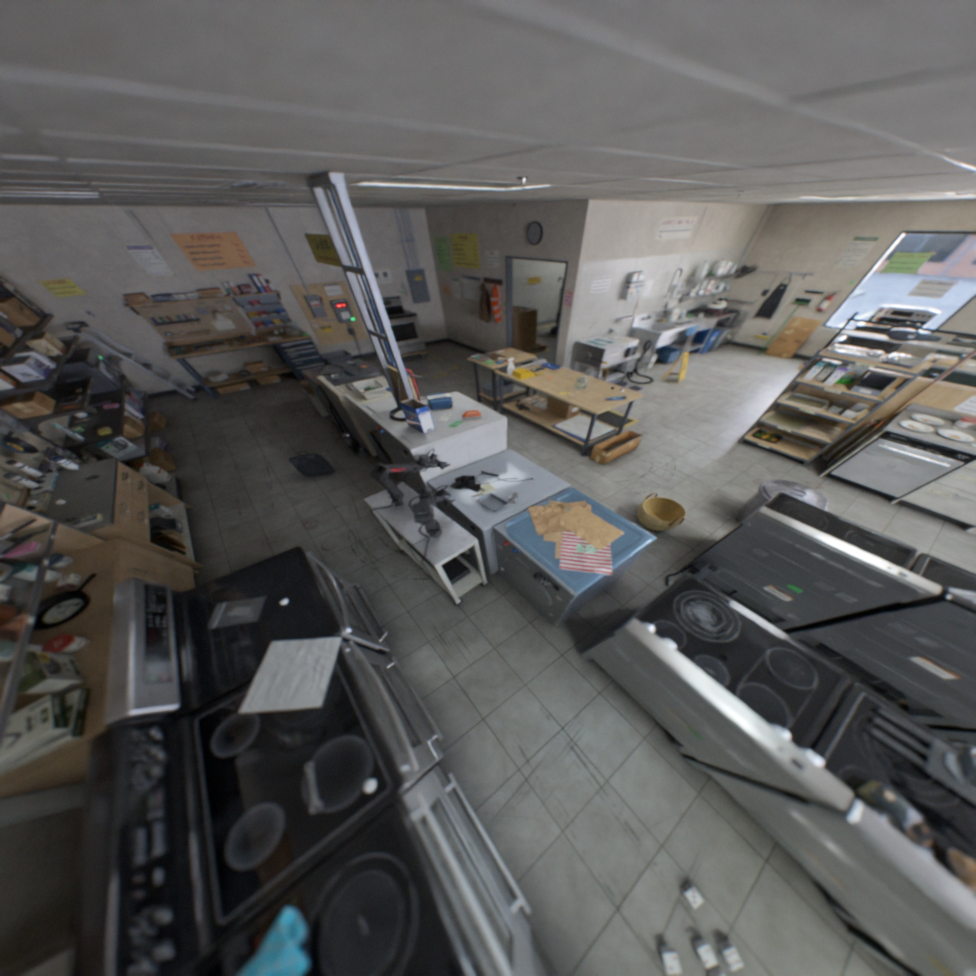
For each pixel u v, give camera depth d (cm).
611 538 184.7
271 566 178.7
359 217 525.6
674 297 531.7
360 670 150.0
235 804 105.7
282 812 104.2
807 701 126.9
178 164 121.5
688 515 315.6
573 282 436.1
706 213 481.6
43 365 287.3
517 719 187.8
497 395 487.5
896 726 120.4
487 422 224.5
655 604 159.1
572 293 447.1
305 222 493.8
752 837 151.4
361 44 40.3
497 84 52.6
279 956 82.8
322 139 86.7
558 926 132.7
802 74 50.4
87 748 132.4
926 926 87.8
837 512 317.1
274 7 33.2
